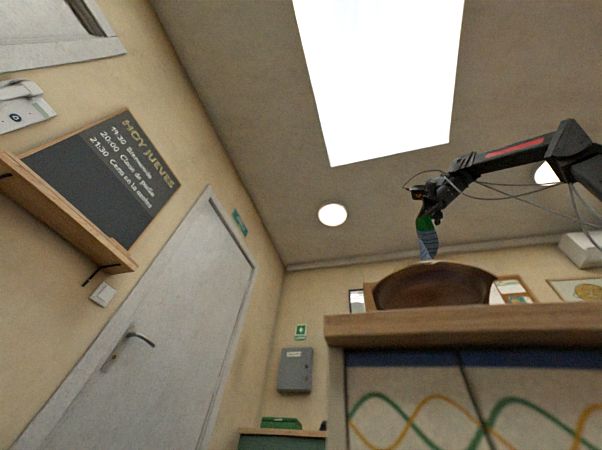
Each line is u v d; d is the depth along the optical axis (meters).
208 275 1.771
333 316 0.362
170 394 1.329
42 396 0.857
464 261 2.674
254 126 2.108
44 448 0.861
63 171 0.962
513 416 0.265
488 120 1.933
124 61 1.363
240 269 2.209
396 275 0.500
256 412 2.088
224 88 1.932
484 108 1.880
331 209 2.545
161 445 1.245
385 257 2.939
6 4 0.986
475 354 0.313
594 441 0.243
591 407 0.258
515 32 1.594
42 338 0.872
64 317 0.934
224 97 1.975
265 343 2.428
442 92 2.028
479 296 0.484
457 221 2.593
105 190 1.105
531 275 2.383
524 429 0.257
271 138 2.165
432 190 0.723
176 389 1.369
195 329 1.569
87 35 1.227
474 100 1.850
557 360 0.290
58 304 0.923
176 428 1.338
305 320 2.648
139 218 1.247
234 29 1.687
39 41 1.011
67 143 0.997
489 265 2.566
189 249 1.626
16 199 0.848
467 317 0.313
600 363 0.280
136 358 1.179
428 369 0.313
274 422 1.773
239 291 2.137
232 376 1.844
